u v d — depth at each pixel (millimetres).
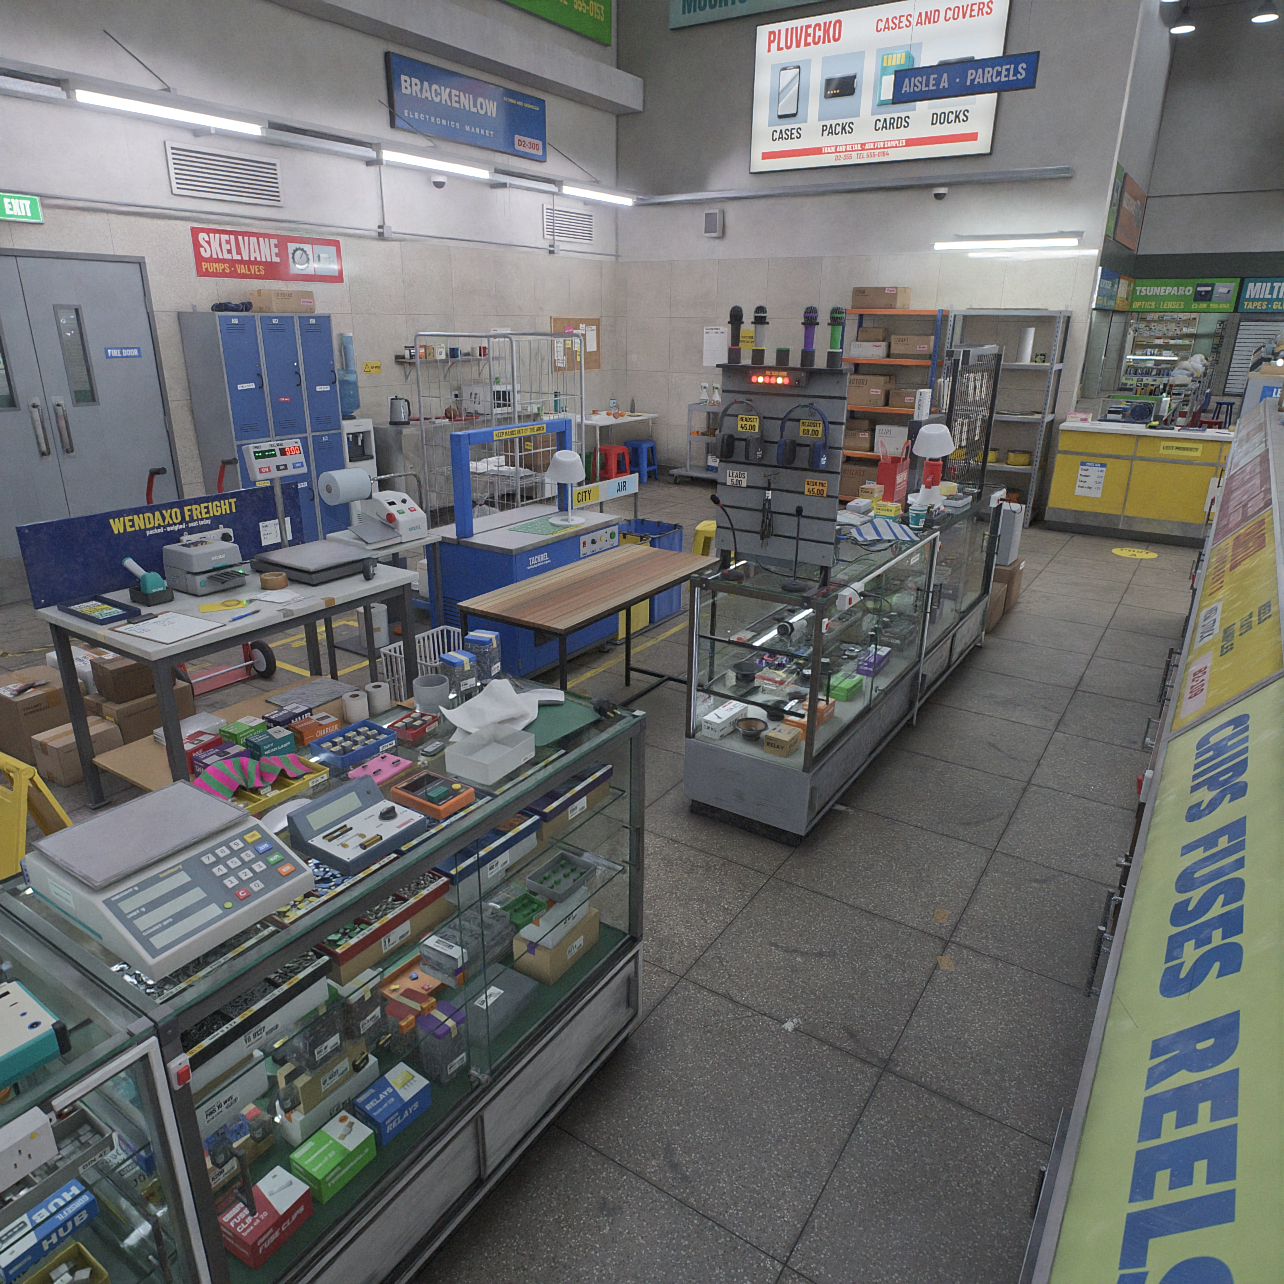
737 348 2891
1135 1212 524
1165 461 7472
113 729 3691
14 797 2484
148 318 6125
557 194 9170
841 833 3312
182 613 3137
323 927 1338
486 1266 1791
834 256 8964
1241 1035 591
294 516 3966
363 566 3512
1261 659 1224
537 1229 1864
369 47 7123
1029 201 7903
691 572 3903
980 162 8028
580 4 8920
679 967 2620
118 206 5822
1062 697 4534
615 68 9131
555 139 9100
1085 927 2814
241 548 3779
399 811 1555
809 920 2831
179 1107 1186
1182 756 1118
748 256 9454
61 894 1289
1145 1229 508
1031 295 8100
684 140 9485
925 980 2580
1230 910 733
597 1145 2055
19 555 5742
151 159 5933
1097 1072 670
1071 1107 2168
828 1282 1768
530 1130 1979
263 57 6426
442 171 7781
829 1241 1847
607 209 10016
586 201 9645
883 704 3701
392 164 7447
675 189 9694
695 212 9642
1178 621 5709
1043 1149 2058
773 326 9518
